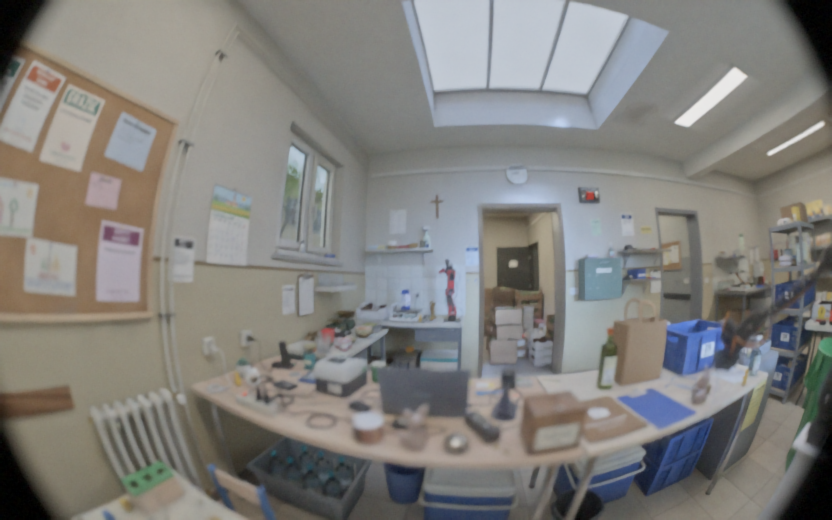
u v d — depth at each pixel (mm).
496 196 3027
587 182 2805
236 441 1012
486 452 616
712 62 698
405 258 3177
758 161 1353
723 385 462
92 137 344
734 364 345
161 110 656
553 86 2417
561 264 2802
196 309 954
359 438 671
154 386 629
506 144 3050
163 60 561
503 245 6986
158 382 657
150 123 612
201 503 383
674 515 336
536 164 2957
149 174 667
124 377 491
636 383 832
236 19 890
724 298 2100
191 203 932
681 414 467
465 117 2671
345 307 2667
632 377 844
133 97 478
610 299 2632
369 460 1143
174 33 546
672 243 3064
